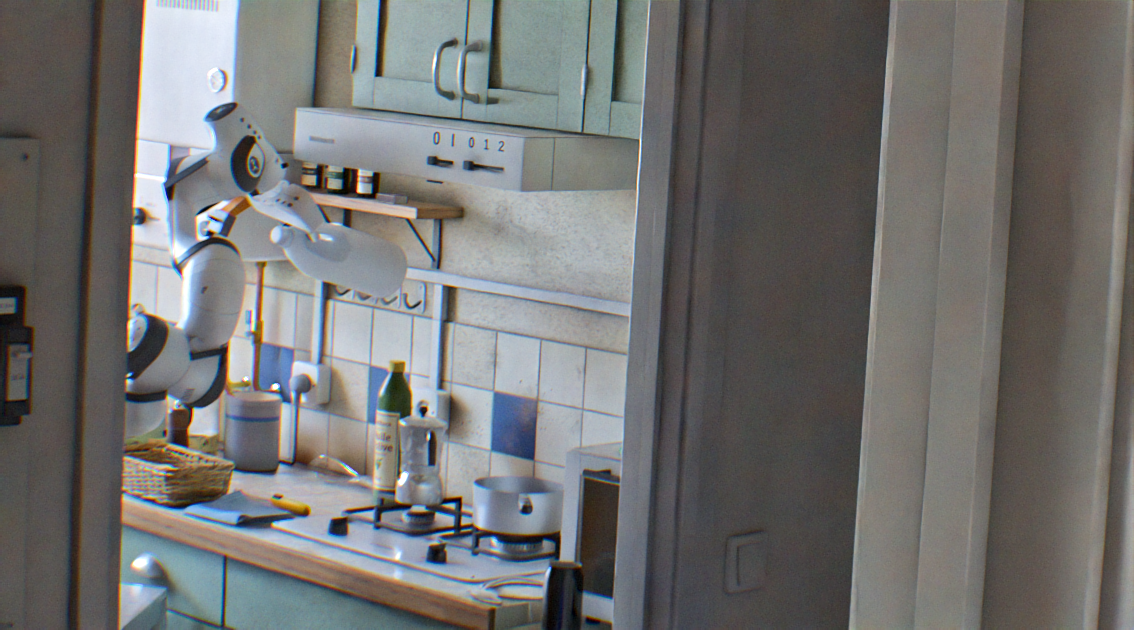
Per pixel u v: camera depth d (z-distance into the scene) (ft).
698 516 12.163
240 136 15.932
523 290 17.087
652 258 12.186
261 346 18.649
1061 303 3.139
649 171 12.269
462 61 15.873
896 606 3.265
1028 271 3.169
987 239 3.159
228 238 17.839
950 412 3.180
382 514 16.702
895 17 3.303
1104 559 3.118
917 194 3.271
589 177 15.528
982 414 3.162
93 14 9.458
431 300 17.652
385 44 16.523
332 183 17.743
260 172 15.924
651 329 12.174
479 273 17.388
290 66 18.190
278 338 18.540
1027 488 3.157
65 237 9.401
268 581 15.741
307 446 18.322
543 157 15.219
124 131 9.529
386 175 17.956
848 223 13.020
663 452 12.156
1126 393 3.110
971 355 3.166
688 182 12.124
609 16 15.358
